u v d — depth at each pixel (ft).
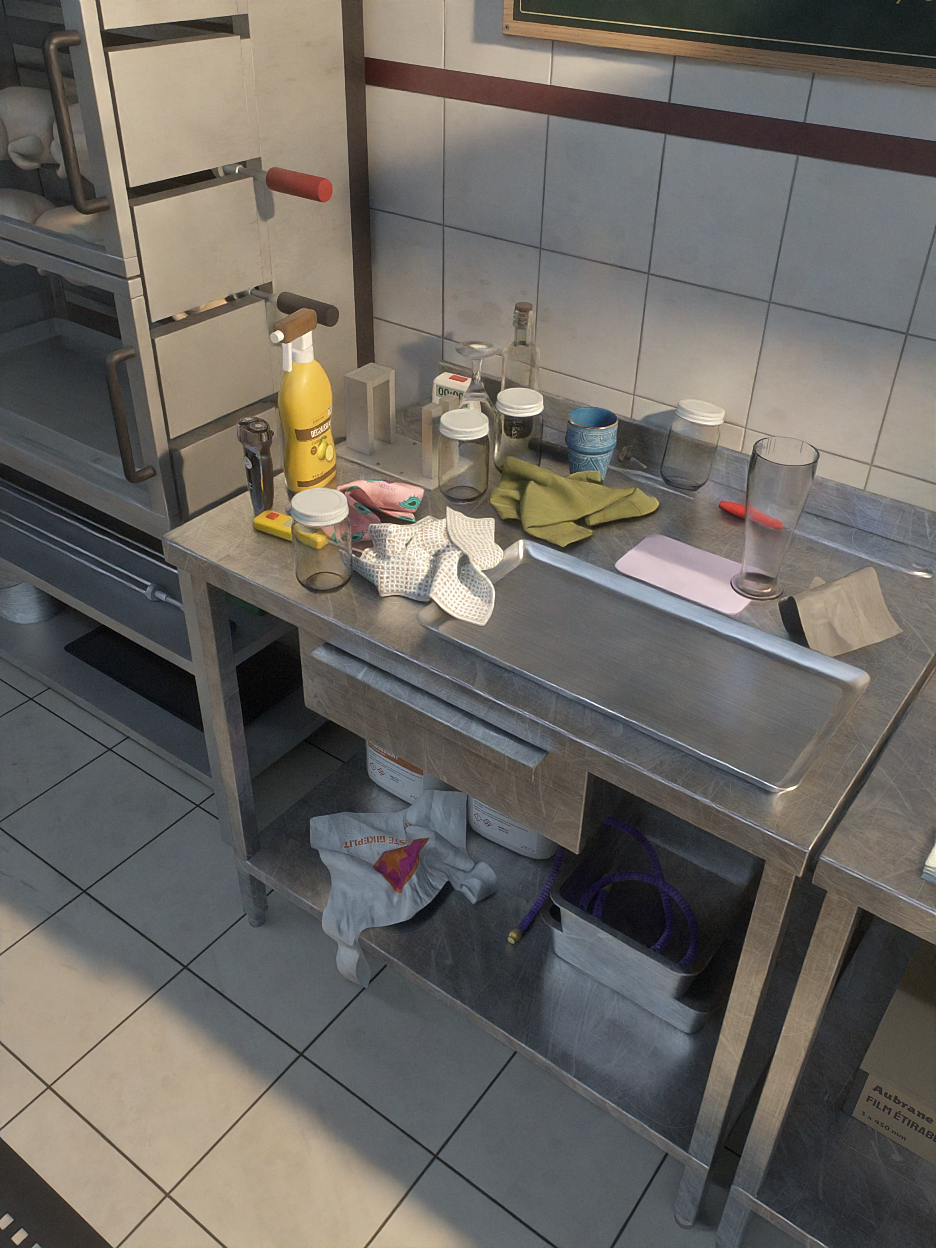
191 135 5.011
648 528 5.301
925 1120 4.972
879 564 5.076
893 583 4.945
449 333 6.372
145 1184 5.567
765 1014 5.711
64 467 6.220
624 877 5.865
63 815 7.645
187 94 4.915
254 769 7.266
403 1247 5.345
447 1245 5.357
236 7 4.960
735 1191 4.990
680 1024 5.575
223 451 5.922
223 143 5.174
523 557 5.013
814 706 4.193
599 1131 5.847
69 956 6.684
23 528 7.798
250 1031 6.289
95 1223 5.409
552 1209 5.509
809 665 4.380
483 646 4.461
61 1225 5.377
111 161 4.725
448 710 4.395
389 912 6.179
